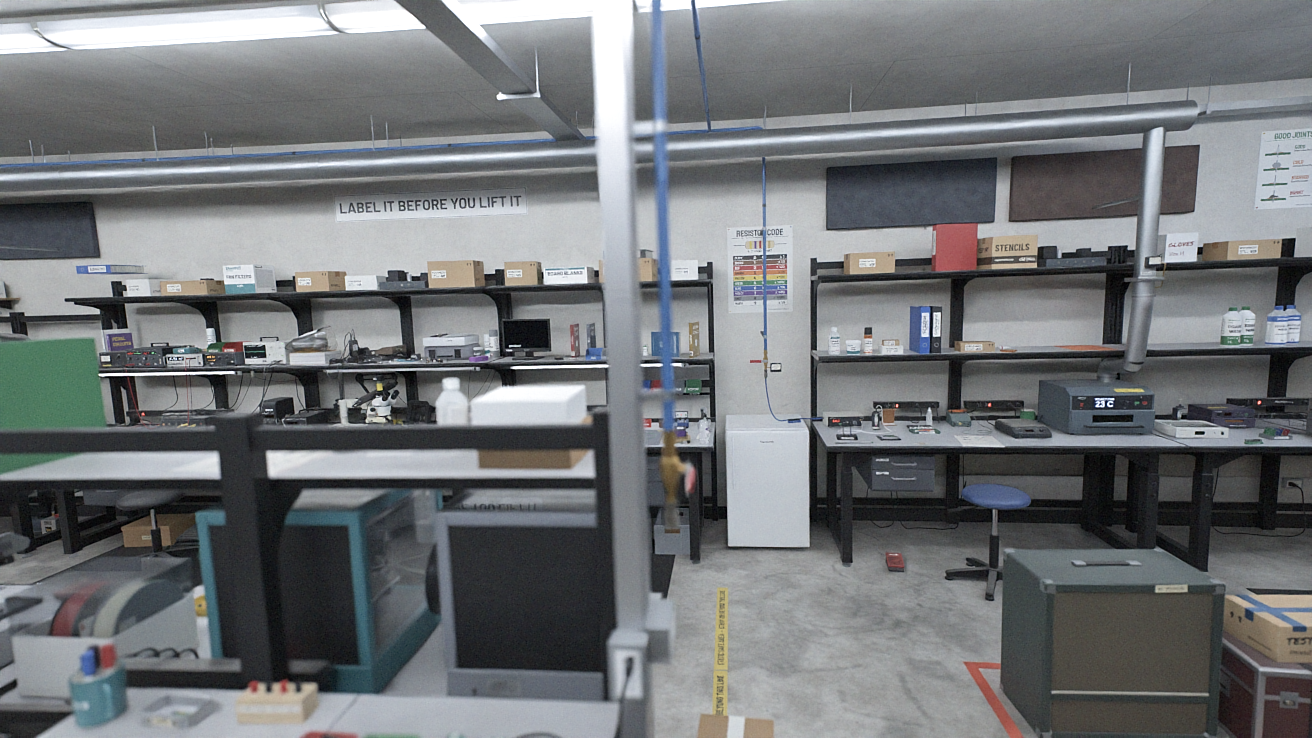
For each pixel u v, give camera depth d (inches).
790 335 184.66
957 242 164.35
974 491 145.59
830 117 176.26
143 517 202.25
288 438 52.86
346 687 60.98
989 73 147.41
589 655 58.07
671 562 163.54
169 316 205.09
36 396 62.48
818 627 130.87
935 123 148.06
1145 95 167.50
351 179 193.16
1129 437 152.87
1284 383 167.38
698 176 182.00
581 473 53.24
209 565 60.95
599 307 189.74
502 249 190.78
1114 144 169.62
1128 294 173.68
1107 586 94.38
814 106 168.45
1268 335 155.49
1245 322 157.02
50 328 210.02
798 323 184.00
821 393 185.74
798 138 151.32
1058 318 176.30
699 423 174.61
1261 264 153.88
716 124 179.74
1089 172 169.04
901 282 179.55
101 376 195.52
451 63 129.73
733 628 131.37
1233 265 154.52
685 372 189.33
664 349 44.97
